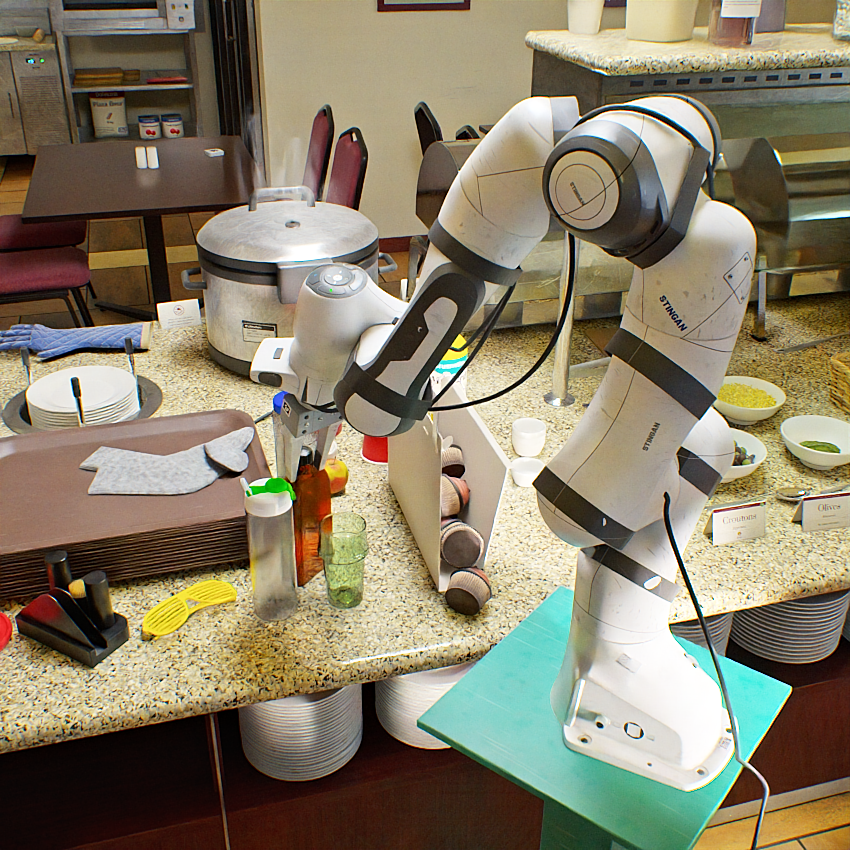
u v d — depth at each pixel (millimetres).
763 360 2207
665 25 1676
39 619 1346
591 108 1630
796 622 1829
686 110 907
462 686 1241
